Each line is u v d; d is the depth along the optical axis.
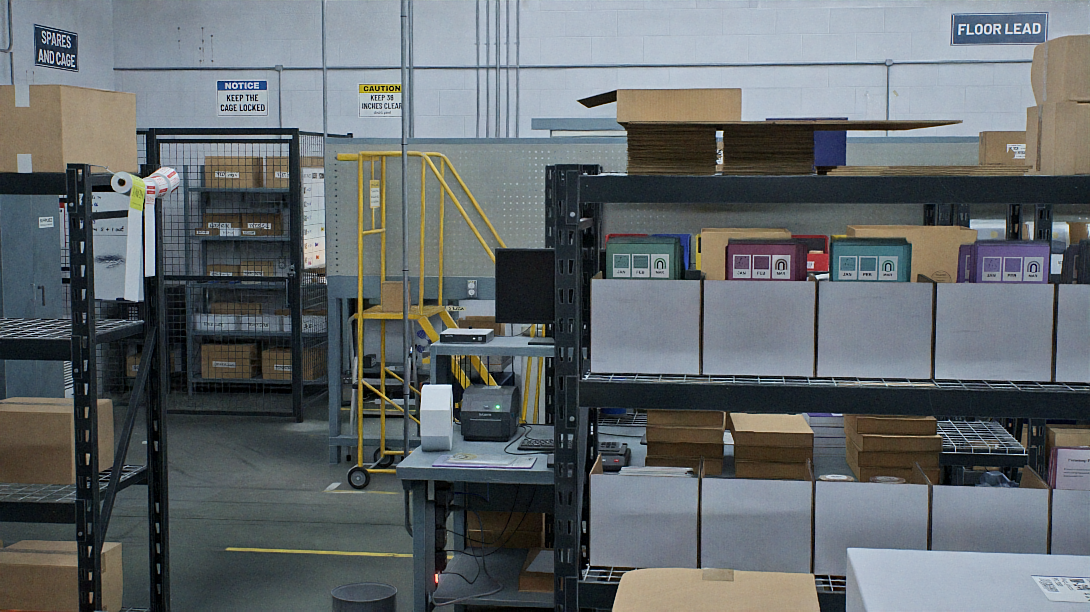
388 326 11.680
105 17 11.626
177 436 9.763
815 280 3.822
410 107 11.443
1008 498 3.764
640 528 3.904
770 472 4.836
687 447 4.913
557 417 3.750
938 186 3.569
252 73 11.643
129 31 11.749
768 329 3.818
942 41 10.903
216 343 11.644
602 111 11.292
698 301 3.830
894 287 3.768
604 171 8.446
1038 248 3.707
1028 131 3.839
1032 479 3.947
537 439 5.403
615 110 11.278
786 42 11.056
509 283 5.621
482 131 11.434
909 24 10.924
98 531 4.703
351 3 11.483
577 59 11.282
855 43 10.989
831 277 3.935
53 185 4.588
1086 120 3.545
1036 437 5.601
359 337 8.102
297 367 10.252
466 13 11.367
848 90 11.027
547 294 5.605
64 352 4.634
